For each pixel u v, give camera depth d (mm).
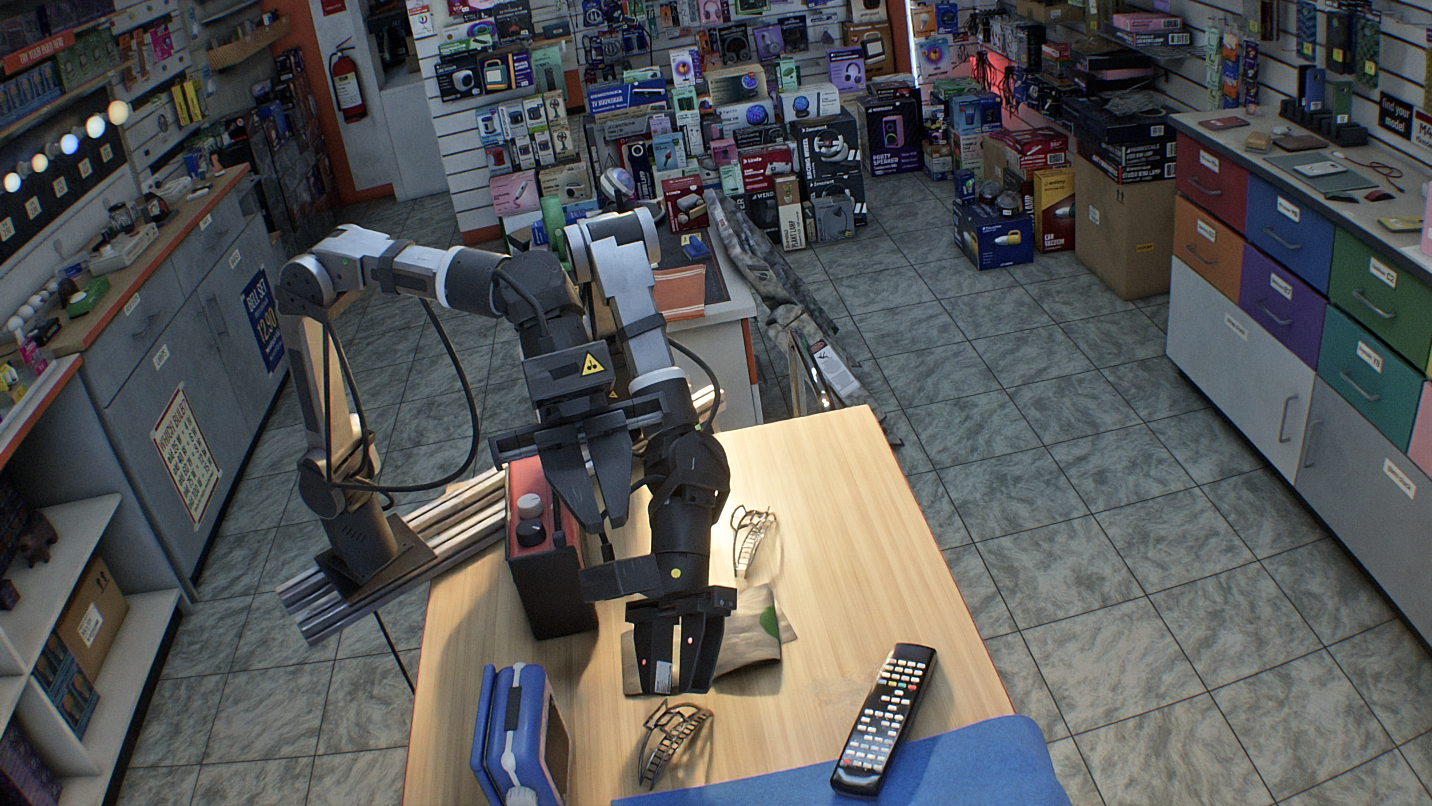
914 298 3677
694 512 952
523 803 779
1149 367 3039
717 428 2285
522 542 1026
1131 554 2327
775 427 1376
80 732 2039
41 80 2629
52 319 2308
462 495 1285
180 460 2710
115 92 3379
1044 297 3545
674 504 952
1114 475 2605
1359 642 1903
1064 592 2261
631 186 2907
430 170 5714
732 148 4079
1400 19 1949
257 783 2044
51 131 2873
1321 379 2091
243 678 2368
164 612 2471
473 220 4826
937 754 858
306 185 5249
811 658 996
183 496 2686
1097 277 3627
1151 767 1777
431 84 4458
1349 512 2035
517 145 4370
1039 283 3646
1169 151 3197
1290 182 2044
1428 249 1640
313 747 2139
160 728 2216
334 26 5382
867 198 4630
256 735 2183
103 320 2340
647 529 1221
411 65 5753
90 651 2246
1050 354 3198
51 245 2850
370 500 1130
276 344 3678
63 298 2478
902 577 1080
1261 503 2385
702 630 885
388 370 3809
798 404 1868
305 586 1158
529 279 848
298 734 2179
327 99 5595
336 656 2415
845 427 1351
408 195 5769
